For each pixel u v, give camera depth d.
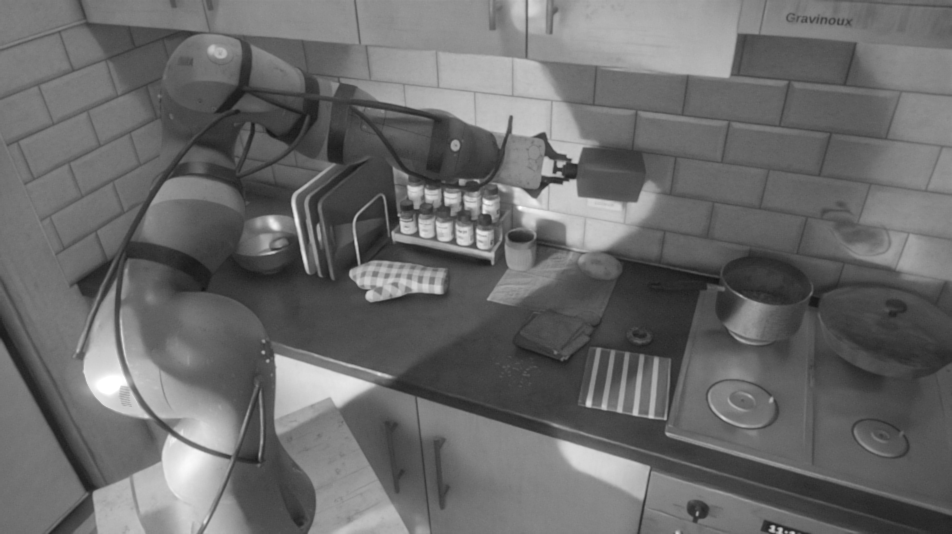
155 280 0.891
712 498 1.199
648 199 1.615
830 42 1.281
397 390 1.421
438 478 1.497
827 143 1.384
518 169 1.302
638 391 1.326
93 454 1.955
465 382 1.383
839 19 0.853
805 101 1.354
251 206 2.057
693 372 1.372
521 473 1.429
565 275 1.682
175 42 1.889
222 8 1.426
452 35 1.241
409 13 1.253
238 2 1.401
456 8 1.209
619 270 1.625
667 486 1.231
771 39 1.321
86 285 1.744
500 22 1.189
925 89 1.256
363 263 1.759
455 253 1.790
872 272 1.483
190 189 0.930
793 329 1.370
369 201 1.766
